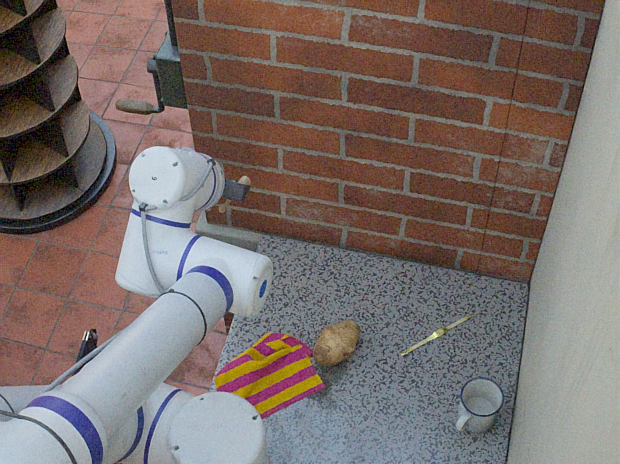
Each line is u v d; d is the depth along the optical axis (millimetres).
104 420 1057
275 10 1579
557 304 1428
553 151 1683
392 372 1855
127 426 1428
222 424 1480
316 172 1895
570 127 1625
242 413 1492
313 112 1759
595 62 1430
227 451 1450
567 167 1630
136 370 1138
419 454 1744
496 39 1512
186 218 1455
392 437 1768
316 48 1628
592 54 1488
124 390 1105
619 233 968
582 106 1533
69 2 3947
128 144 3406
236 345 1898
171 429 1476
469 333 1908
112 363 1124
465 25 1506
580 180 1403
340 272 2006
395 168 1828
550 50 1500
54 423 984
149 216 1429
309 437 1770
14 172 3051
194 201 1463
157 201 1415
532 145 1685
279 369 1856
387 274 2002
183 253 1421
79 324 2929
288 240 2061
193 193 1434
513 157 1722
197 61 1722
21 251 3110
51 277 3043
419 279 1992
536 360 1581
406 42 1567
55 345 2881
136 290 1441
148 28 3815
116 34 3797
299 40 1622
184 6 1619
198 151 1931
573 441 1010
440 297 1964
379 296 1967
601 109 1277
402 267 2012
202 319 1295
